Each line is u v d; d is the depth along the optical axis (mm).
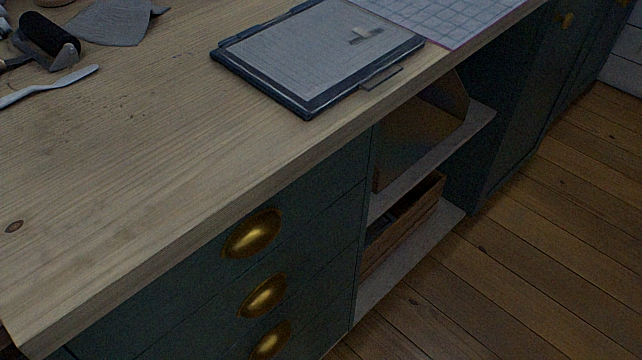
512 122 1224
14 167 511
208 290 620
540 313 1372
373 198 1008
